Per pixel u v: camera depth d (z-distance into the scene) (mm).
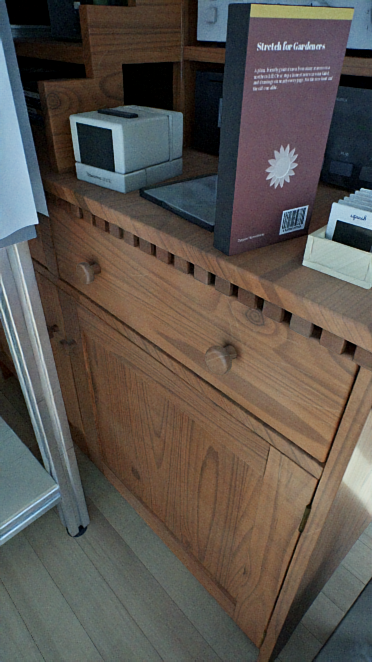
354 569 950
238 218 377
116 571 937
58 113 561
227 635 843
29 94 849
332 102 365
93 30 545
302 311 343
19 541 988
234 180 353
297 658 815
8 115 467
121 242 533
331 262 363
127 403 747
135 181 540
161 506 831
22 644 826
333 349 344
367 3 452
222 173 364
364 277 348
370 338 307
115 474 950
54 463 814
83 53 569
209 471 622
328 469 418
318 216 484
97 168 547
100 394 830
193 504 713
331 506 439
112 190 547
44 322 650
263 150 352
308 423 414
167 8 603
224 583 752
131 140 509
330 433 397
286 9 299
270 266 382
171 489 758
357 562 962
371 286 352
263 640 700
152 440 732
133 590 907
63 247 665
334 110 521
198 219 451
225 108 336
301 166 385
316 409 398
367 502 706
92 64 564
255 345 425
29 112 883
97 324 688
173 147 573
